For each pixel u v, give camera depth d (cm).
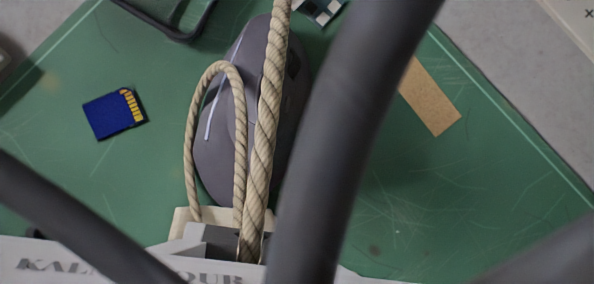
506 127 47.1
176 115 46.3
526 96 47.3
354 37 6.0
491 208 47.5
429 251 47.5
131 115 45.9
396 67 6.1
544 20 47.0
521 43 47.0
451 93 46.9
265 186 20.0
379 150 46.9
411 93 46.7
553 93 47.3
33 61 45.7
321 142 6.3
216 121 44.8
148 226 46.7
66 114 46.0
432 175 47.2
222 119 44.5
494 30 46.9
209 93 45.3
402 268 47.5
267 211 45.7
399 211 47.2
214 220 46.2
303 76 43.4
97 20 45.7
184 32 45.9
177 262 15.4
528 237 47.7
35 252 14.9
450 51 46.7
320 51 46.3
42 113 45.9
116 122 45.9
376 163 47.0
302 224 6.5
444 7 46.7
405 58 6.1
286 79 41.3
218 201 45.9
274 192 46.8
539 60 47.2
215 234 19.9
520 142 47.2
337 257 6.8
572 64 47.3
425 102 46.8
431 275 47.6
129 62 45.9
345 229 6.8
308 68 44.3
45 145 46.1
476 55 47.0
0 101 45.8
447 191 47.3
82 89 45.9
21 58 45.9
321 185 6.4
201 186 46.6
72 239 7.5
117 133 46.2
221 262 15.9
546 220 47.7
